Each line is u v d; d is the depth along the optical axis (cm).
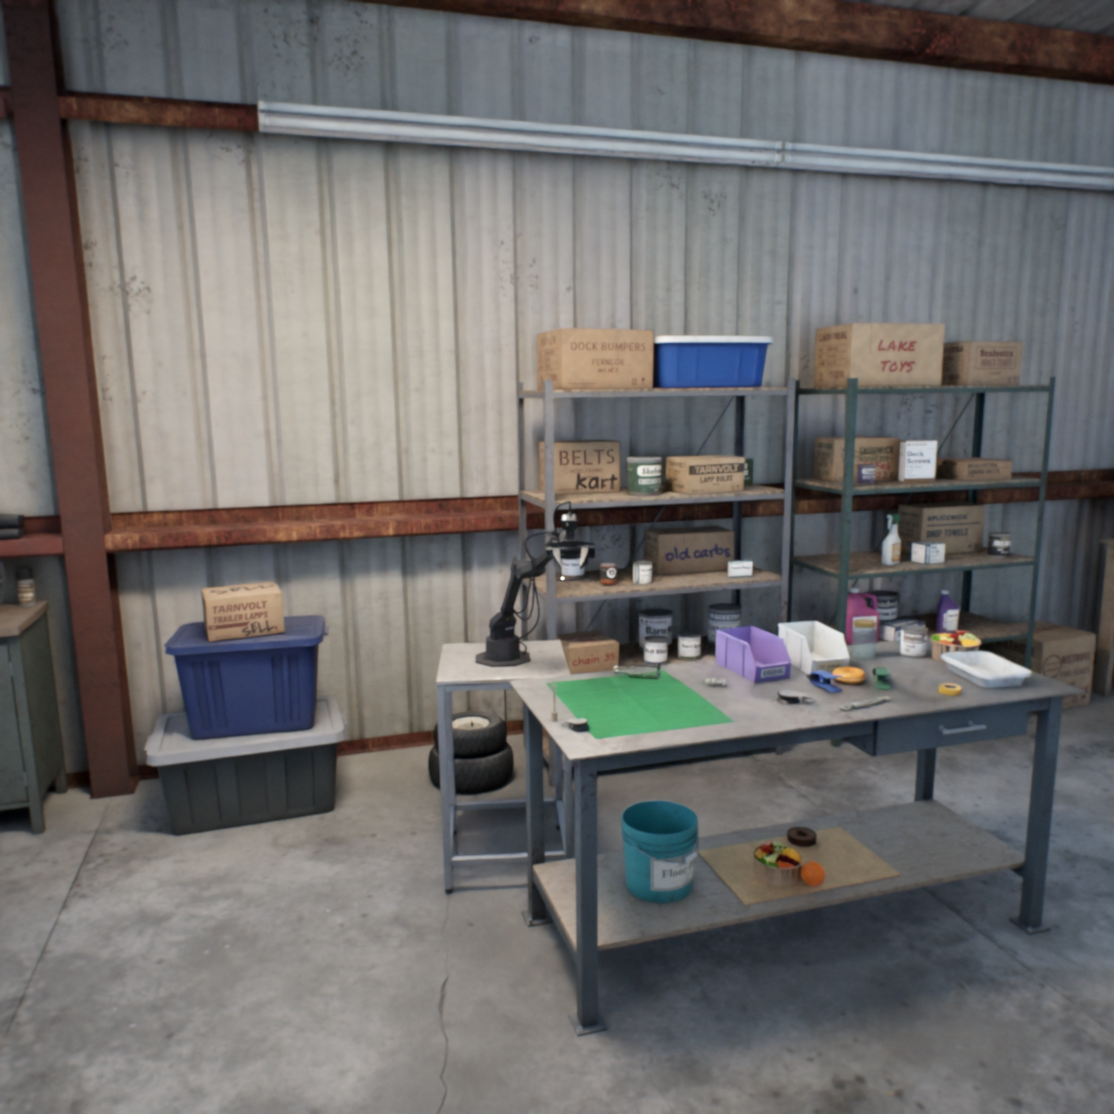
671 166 450.7
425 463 440.2
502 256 433.5
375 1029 253.2
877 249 491.7
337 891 324.4
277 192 400.0
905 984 269.7
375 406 428.3
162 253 391.3
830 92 467.9
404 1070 237.6
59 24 366.3
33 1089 232.6
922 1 455.0
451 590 455.0
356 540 436.5
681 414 474.7
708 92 449.1
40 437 389.4
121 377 396.6
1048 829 290.5
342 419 427.5
